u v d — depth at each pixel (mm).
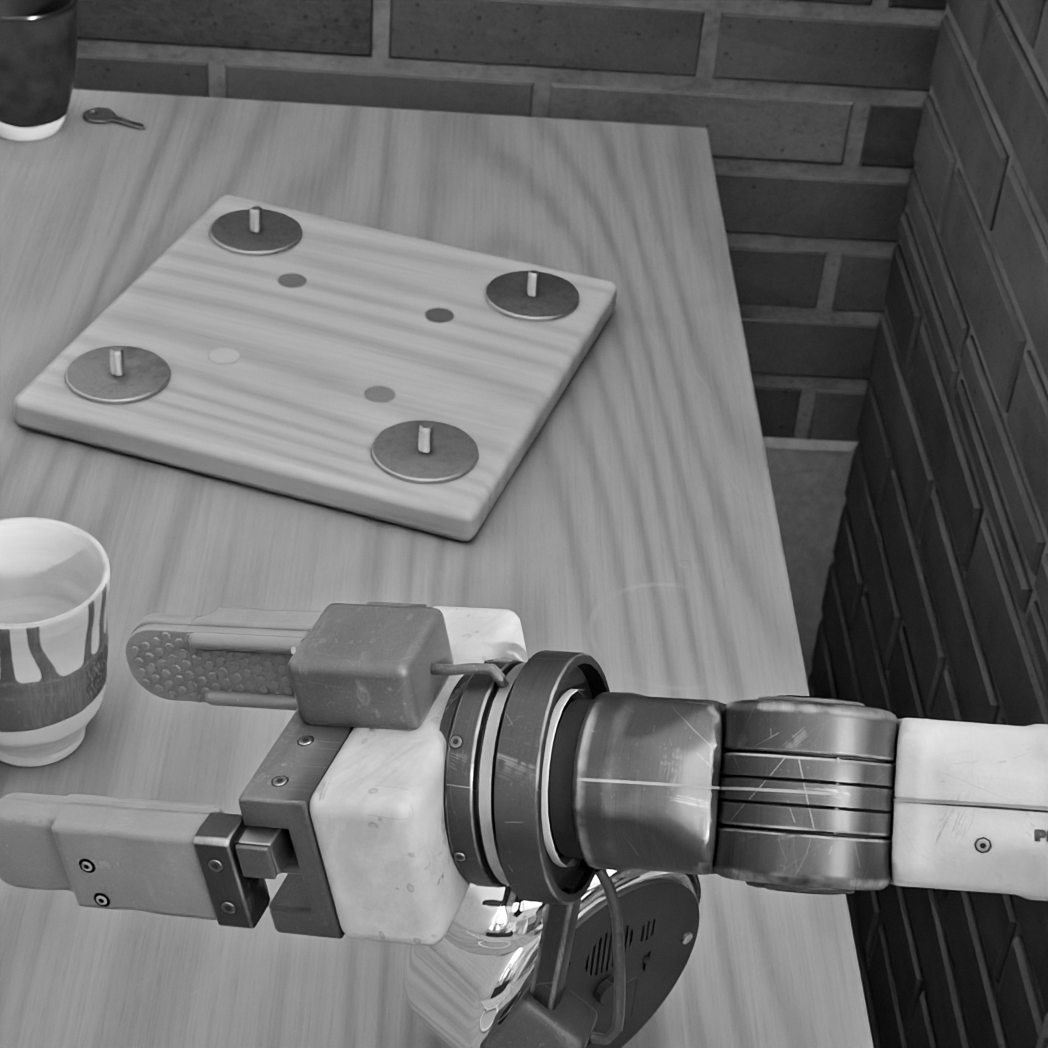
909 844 533
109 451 1173
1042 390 1266
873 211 1679
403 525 1132
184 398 1183
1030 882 533
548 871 545
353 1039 849
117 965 872
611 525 1151
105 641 946
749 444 1227
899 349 1652
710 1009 876
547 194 1466
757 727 533
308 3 1566
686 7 1574
